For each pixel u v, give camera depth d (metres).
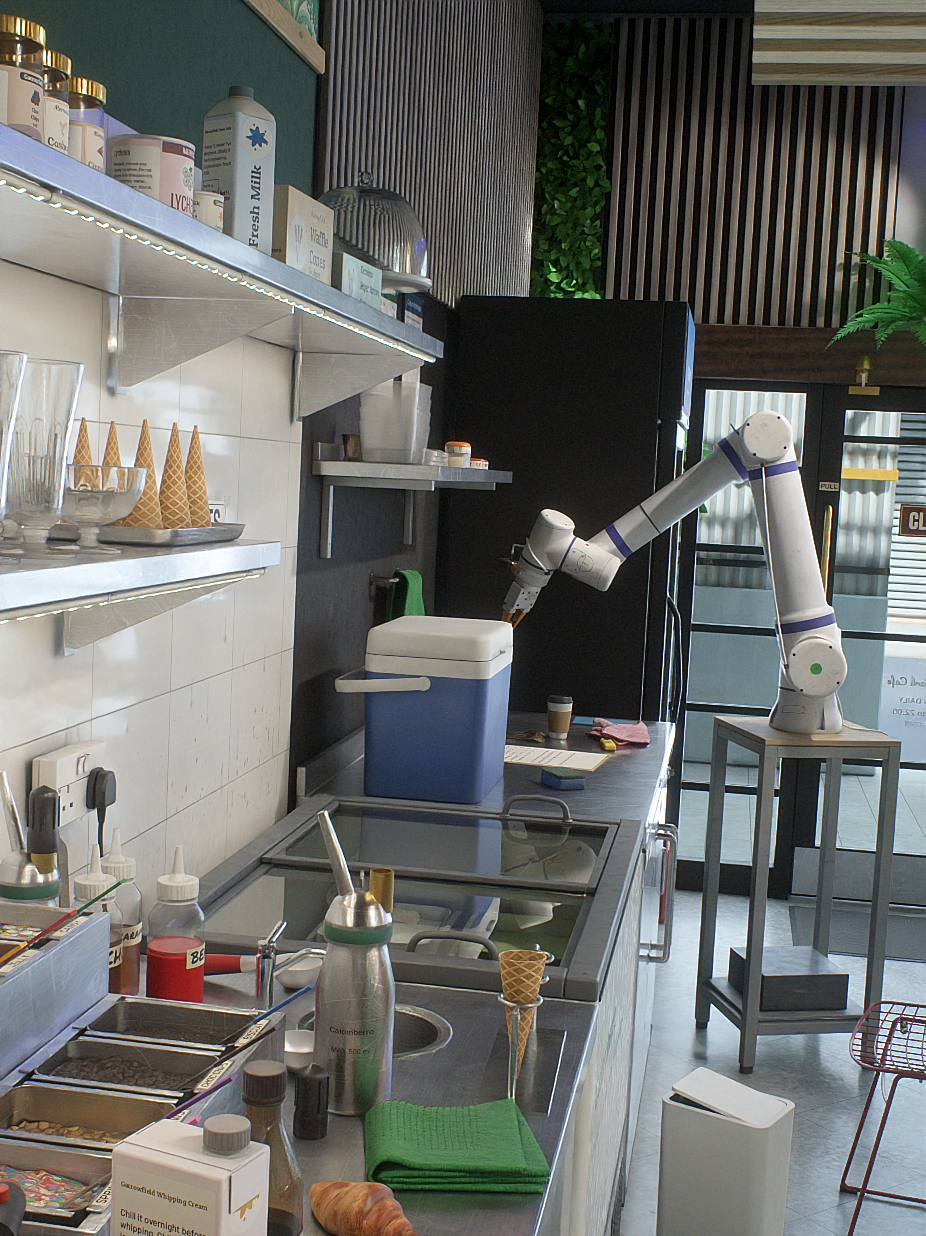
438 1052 1.771
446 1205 1.399
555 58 5.842
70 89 1.530
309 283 2.010
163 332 2.083
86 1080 1.370
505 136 5.095
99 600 1.423
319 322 2.330
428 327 4.171
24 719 1.906
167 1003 1.576
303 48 2.815
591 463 4.368
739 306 5.817
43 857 1.674
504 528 4.426
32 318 1.858
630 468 4.350
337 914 1.577
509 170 5.221
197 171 2.374
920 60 5.064
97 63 1.991
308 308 2.041
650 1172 3.538
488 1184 1.434
